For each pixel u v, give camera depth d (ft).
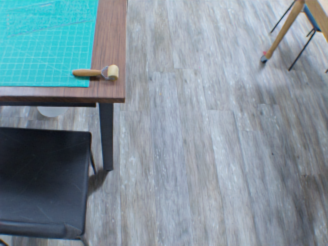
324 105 6.631
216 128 5.756
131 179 4.946
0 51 2.805
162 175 5.077
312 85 6.904
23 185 3.103
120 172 4.977
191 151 5.408
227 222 4.822
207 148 5.495
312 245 4.807
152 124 5.563
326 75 7.219
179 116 5.755
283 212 5.066
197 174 5.193
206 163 5.333
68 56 2.907
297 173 5.536
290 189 5.330
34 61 2.807
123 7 3.445
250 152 5.605
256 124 5.973
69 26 3.129
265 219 4.948
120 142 5.263
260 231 4.820
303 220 5.039
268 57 6.612
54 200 3.089
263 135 5.862
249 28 7.582
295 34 7.873
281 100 6.442
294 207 5.149
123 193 4.798
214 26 7.351
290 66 6.857
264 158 5.588
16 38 2.927
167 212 4.755
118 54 3.036
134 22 6.932
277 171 5.487
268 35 7.584
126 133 5.376
